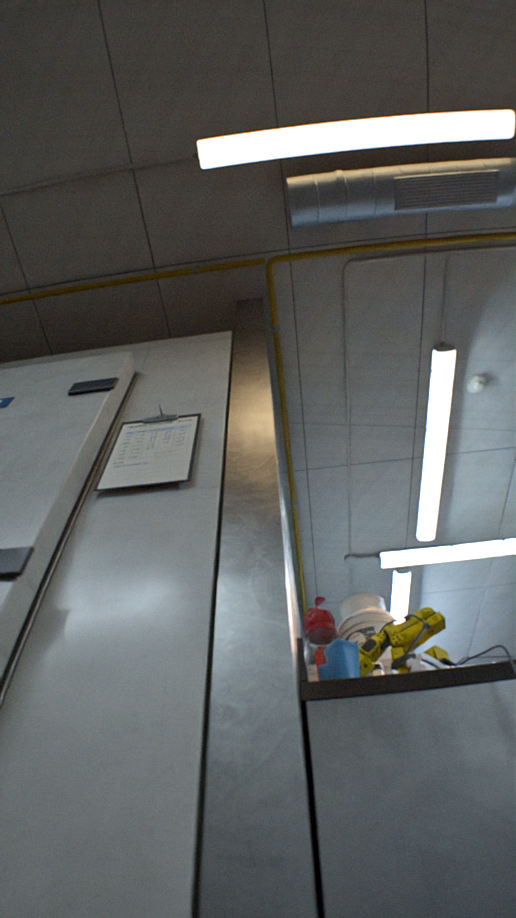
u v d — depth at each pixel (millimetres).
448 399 2477
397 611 3458
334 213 1844
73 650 784
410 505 2984
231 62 1706
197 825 562
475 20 1592
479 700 848
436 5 1570
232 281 2203
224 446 1266
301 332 2345
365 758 797
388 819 713
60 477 1062
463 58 1679
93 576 918
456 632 3745
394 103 1787
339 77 1737
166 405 1465
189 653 755
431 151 1887
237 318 2040
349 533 3087
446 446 2733
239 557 907
